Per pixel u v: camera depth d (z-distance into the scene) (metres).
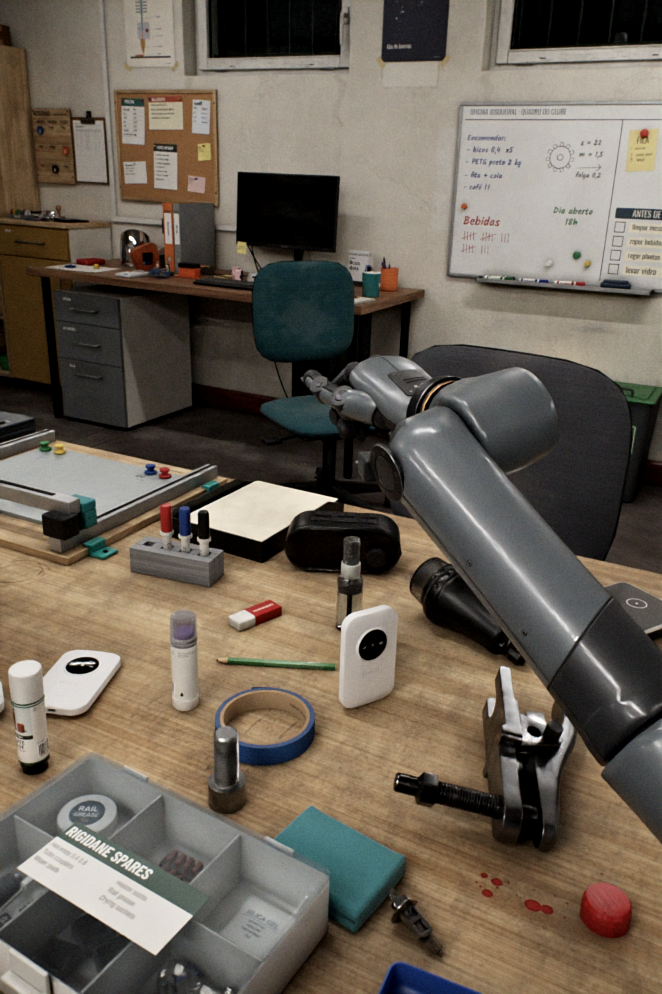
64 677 0.828
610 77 3.332
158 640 0.921
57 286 4.522
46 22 4.462
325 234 3.873
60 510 1.088
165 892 0.540
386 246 3.956
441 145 3.706
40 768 0.717
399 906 0.574
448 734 0.784
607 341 3.625
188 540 1.050
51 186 4.769
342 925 0.584
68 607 0.984
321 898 0.556
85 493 1.273
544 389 0.601
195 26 4.188
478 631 0.908
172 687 0.801
